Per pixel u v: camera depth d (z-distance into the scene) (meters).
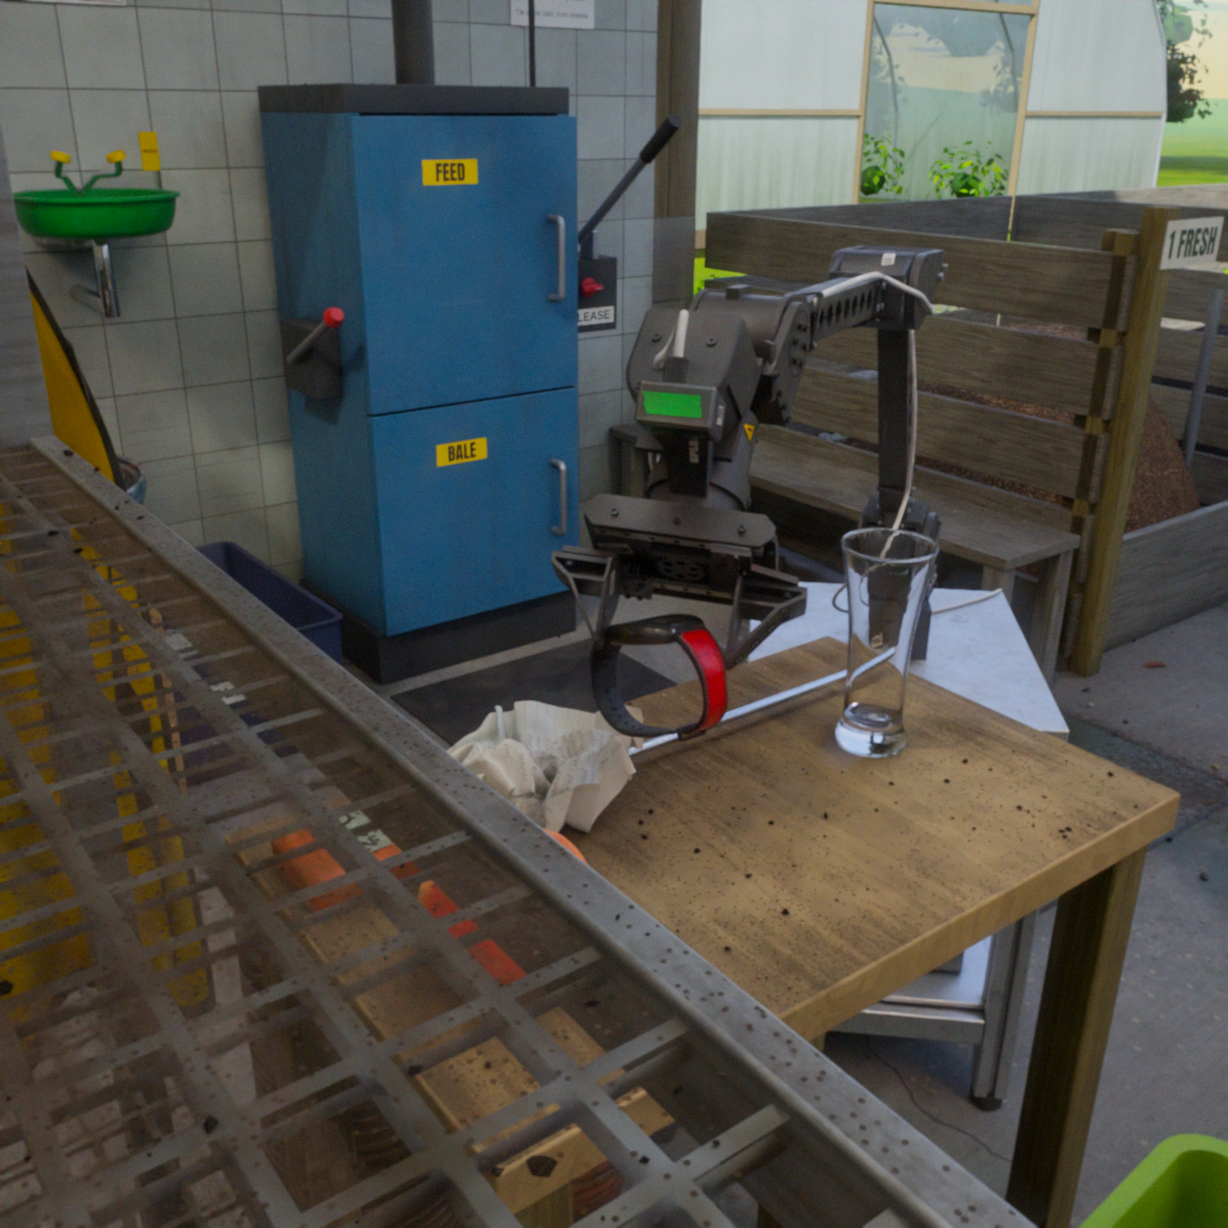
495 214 2.429
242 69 2.521
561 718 0.883
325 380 2.460
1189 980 1.767
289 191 2.486
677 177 3.259
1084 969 0.887
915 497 2.763
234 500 2.803
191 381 2.659
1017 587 2.773
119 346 2.548
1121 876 0.854
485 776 0.773
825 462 3.033
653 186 3.222
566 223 2.533
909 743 0.911
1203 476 3.771
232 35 2.489
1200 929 1.878
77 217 2.104
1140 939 1.854
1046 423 2.617
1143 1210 0.697
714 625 2.974
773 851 0.777
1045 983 0.920
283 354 2.549
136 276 2.524
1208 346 3.251
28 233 2.171
